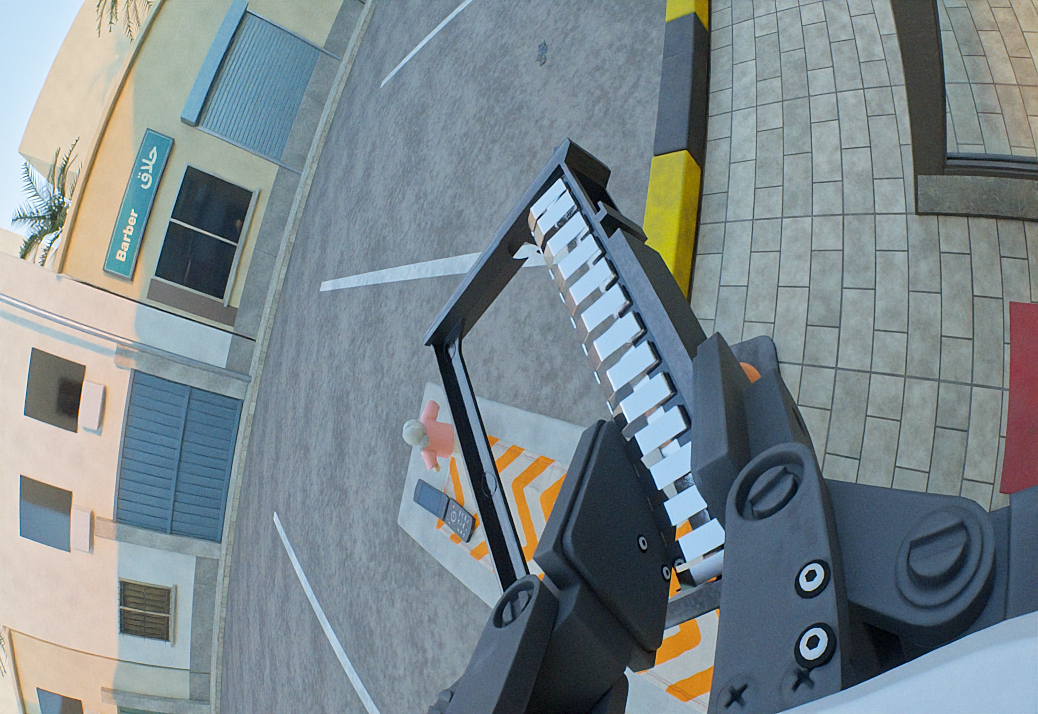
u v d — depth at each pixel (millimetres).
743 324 1201
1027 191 440
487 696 54
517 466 565
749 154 1267
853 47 971
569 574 70
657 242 1368
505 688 53
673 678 338
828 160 1040
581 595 68
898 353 821
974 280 655
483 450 143
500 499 135
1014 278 547
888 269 868
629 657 72
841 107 1010
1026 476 459
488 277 146
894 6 396
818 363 998
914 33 408
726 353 78
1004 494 510
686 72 1383
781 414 58
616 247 102
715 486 53
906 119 829
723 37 1405
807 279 1060
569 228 113
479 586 569
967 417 638
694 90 1371
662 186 1391
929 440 716
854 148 972
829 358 975
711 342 79
